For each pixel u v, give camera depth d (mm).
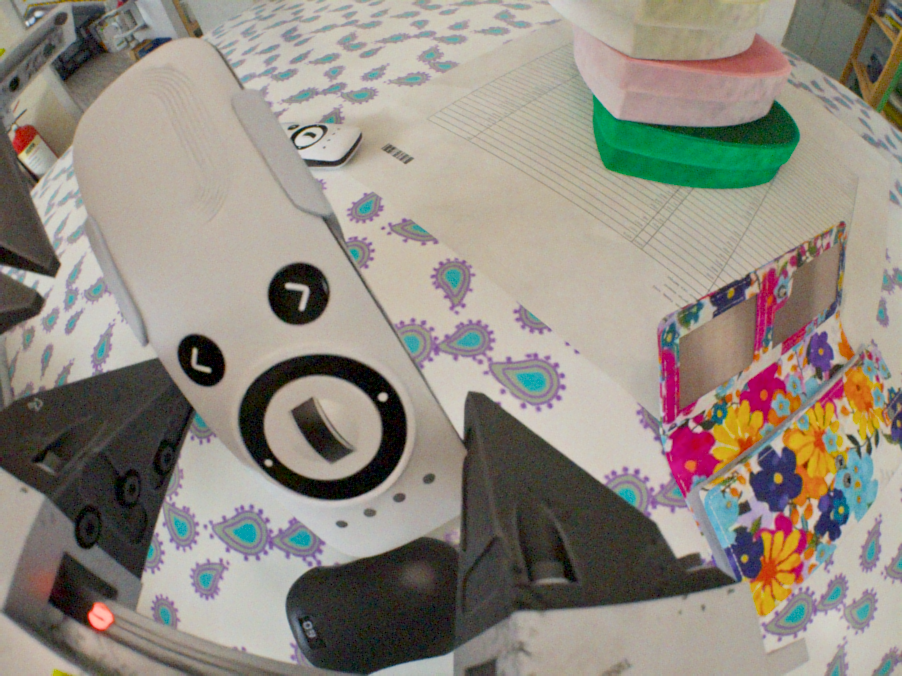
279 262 70
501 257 262
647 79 205
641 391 216
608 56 211
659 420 208
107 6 2392
